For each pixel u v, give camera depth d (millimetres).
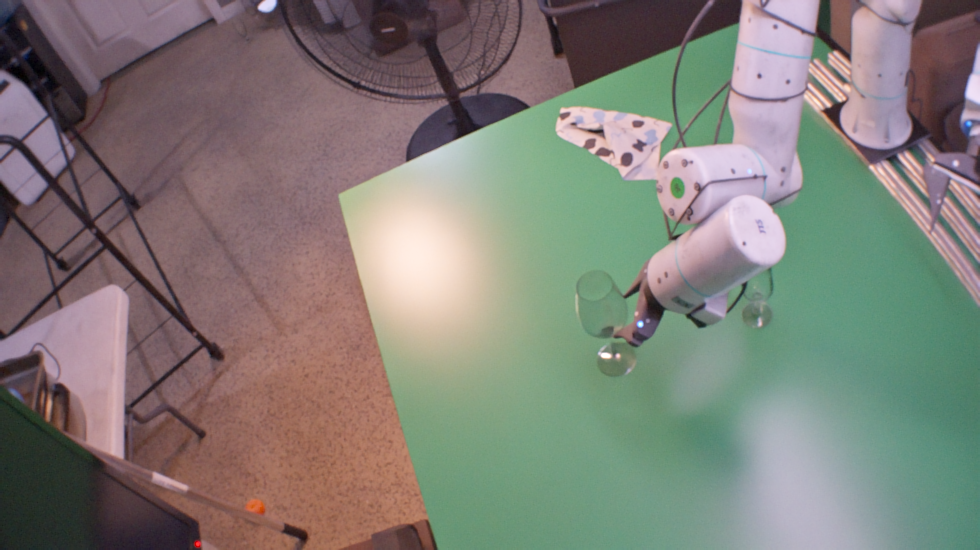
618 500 1187
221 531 2307
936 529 982
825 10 2549
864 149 1396
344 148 3236
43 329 2010
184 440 2566
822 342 1235
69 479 932
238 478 2411
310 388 2544
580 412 1298
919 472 1047
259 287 2895
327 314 2714
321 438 2415
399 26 2279
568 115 1729
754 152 998
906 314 1211
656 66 1753
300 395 2539
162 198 3445
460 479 1288
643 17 2392
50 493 874
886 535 1011
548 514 1207
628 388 1298
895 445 1088
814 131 1505
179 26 4363
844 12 2252
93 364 1855
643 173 1568
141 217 3413
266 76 3790
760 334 1281
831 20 2370
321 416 2465
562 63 3161
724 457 1175
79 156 3981
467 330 1465
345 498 2263
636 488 1190
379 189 1767
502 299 1484
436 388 1409
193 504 2397
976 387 1087
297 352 2652
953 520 977
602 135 1665
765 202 1011
